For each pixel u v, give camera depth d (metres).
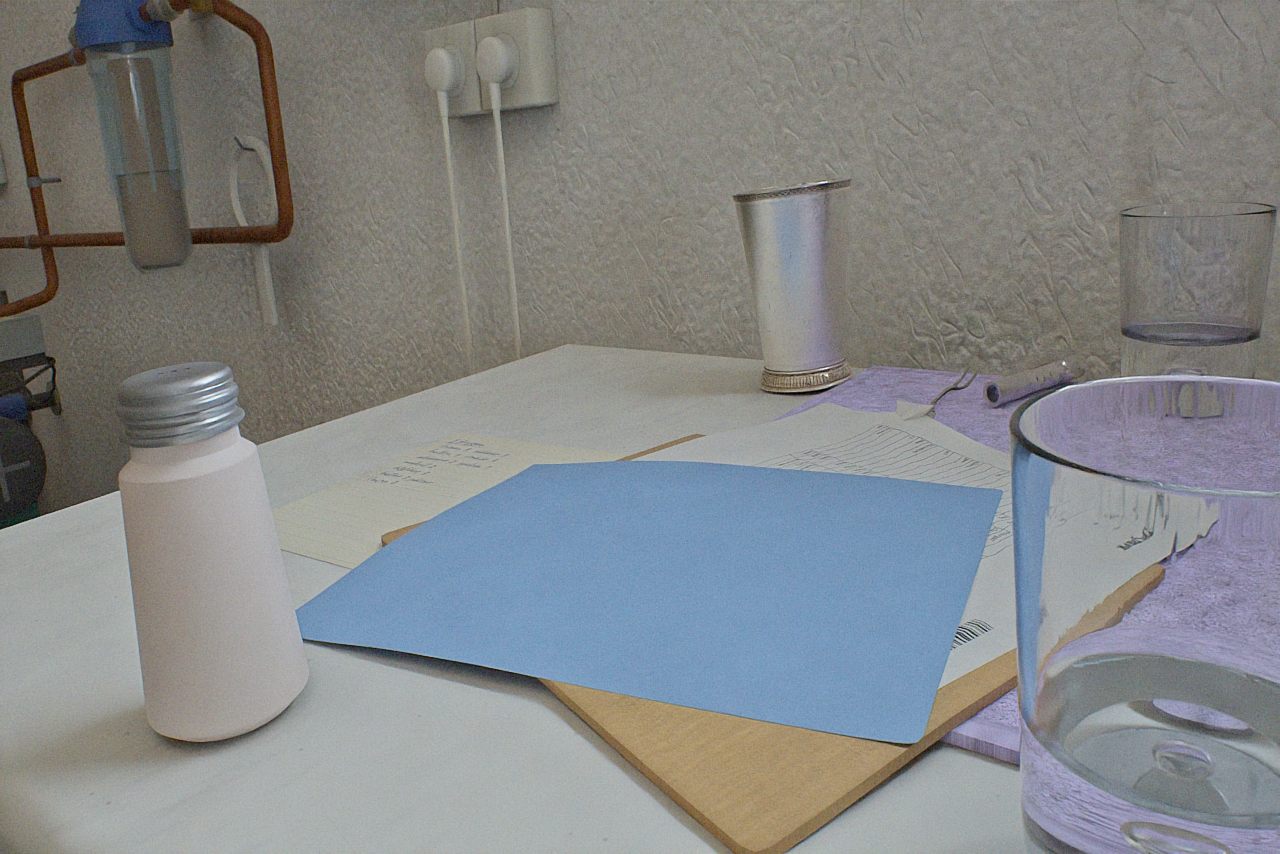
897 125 0.802
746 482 0.499
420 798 0.290
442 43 1.065
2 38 1.923
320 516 0.534
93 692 0.367
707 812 0.266
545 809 0.280
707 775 0.280
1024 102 0.735
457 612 0.389
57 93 1.811
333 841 0.274
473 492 0.551
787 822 0.258
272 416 1.551
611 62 0.974
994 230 0.770
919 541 0.411
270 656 0.329
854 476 0.493
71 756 0.326
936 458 0.520
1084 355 0.747
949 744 0.292
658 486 0.504
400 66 1.176
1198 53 0.656
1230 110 0.651
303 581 0.452
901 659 0.321
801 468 0.514
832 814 0.263
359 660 0.375
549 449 0.617
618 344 1.049
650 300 1.008
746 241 0.690
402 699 0.345
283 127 1.360
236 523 0.318
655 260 0.993
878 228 0.833
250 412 1.594
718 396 0.708
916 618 0.347
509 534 0.464
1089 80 0.703
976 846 0.250
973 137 0.765
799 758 0.282
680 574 0.401
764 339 0.705
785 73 0.856
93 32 1.275
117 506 0.584
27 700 0.365
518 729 0.321
